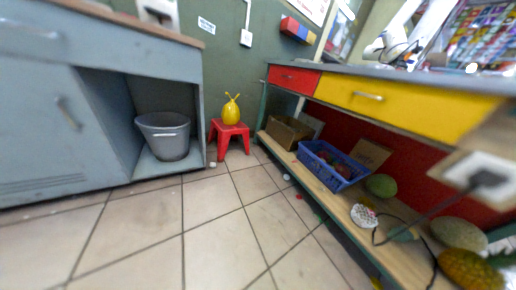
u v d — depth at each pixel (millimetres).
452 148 331
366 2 1978
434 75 319
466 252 465
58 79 358
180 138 724
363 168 841
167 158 747
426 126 344
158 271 430
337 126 1186
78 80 383
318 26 1160
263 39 973
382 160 816
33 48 316
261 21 902
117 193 610
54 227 461
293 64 717
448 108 313
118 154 543
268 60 917
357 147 925
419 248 569
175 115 816
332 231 705
